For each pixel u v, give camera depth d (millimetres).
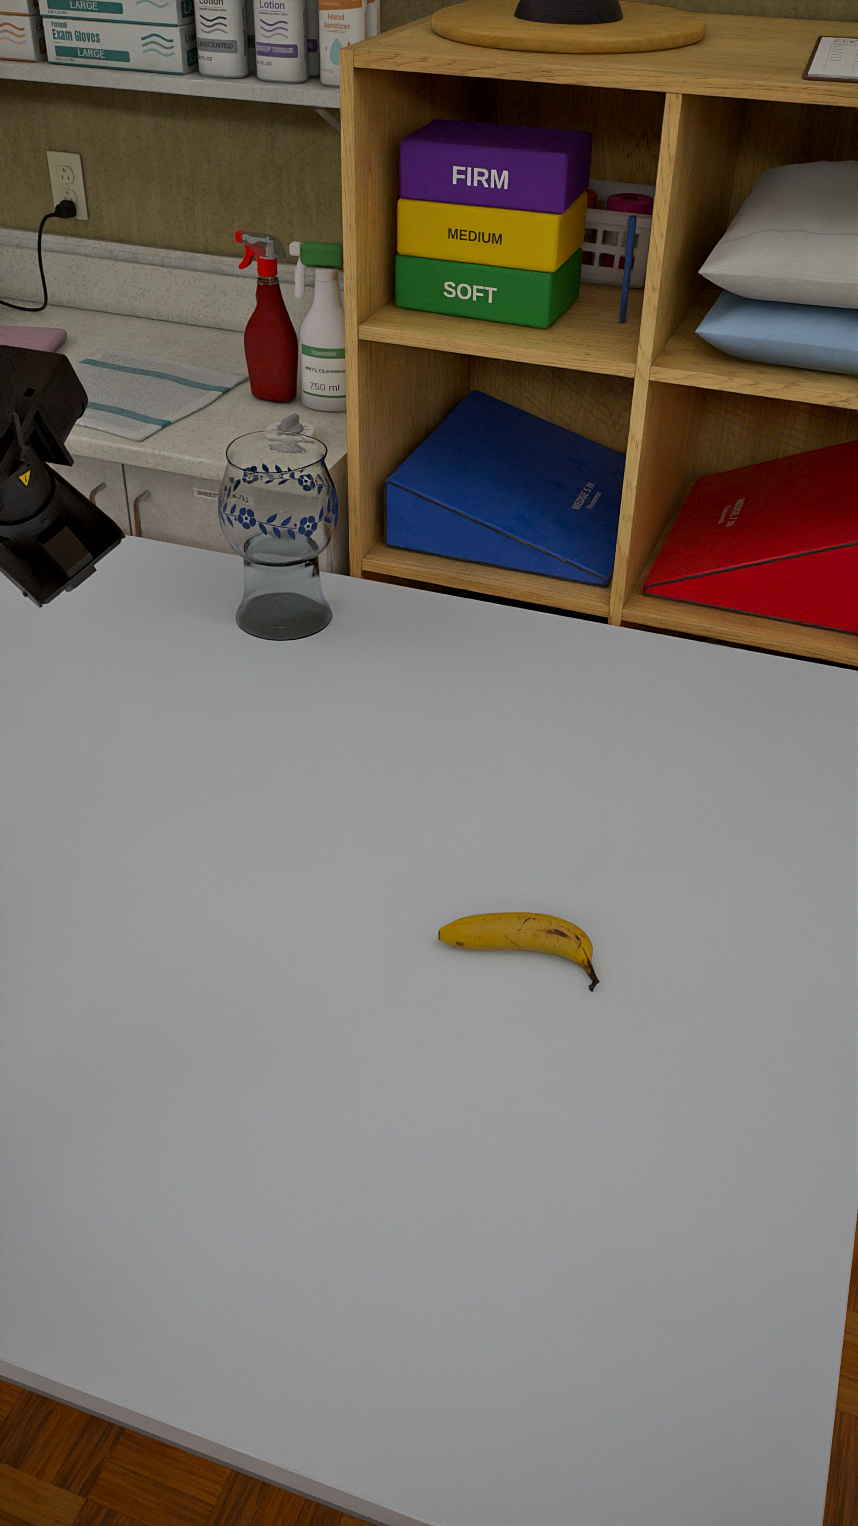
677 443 2098
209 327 2501
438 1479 898
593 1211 1066
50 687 1665
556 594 1988
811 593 1887
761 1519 879
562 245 1806
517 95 2091
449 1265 1026
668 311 1775
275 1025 1221
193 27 2046
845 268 1624
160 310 2517
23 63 2120
